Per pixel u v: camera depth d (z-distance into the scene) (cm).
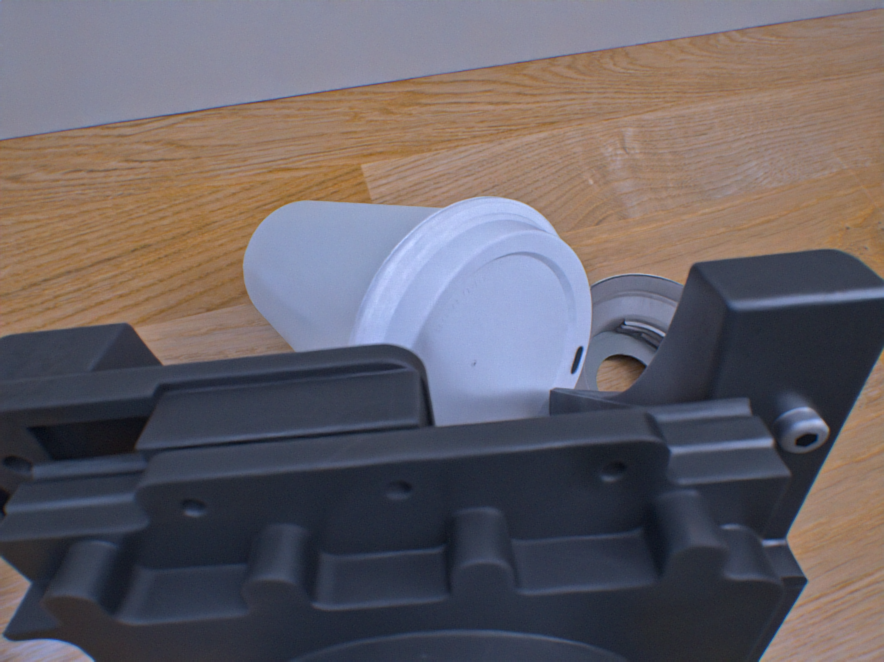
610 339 37.0
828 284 6.3
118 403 6.0
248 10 35.9
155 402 6.0
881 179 47.3
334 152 42.2
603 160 44.7
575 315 17.7
